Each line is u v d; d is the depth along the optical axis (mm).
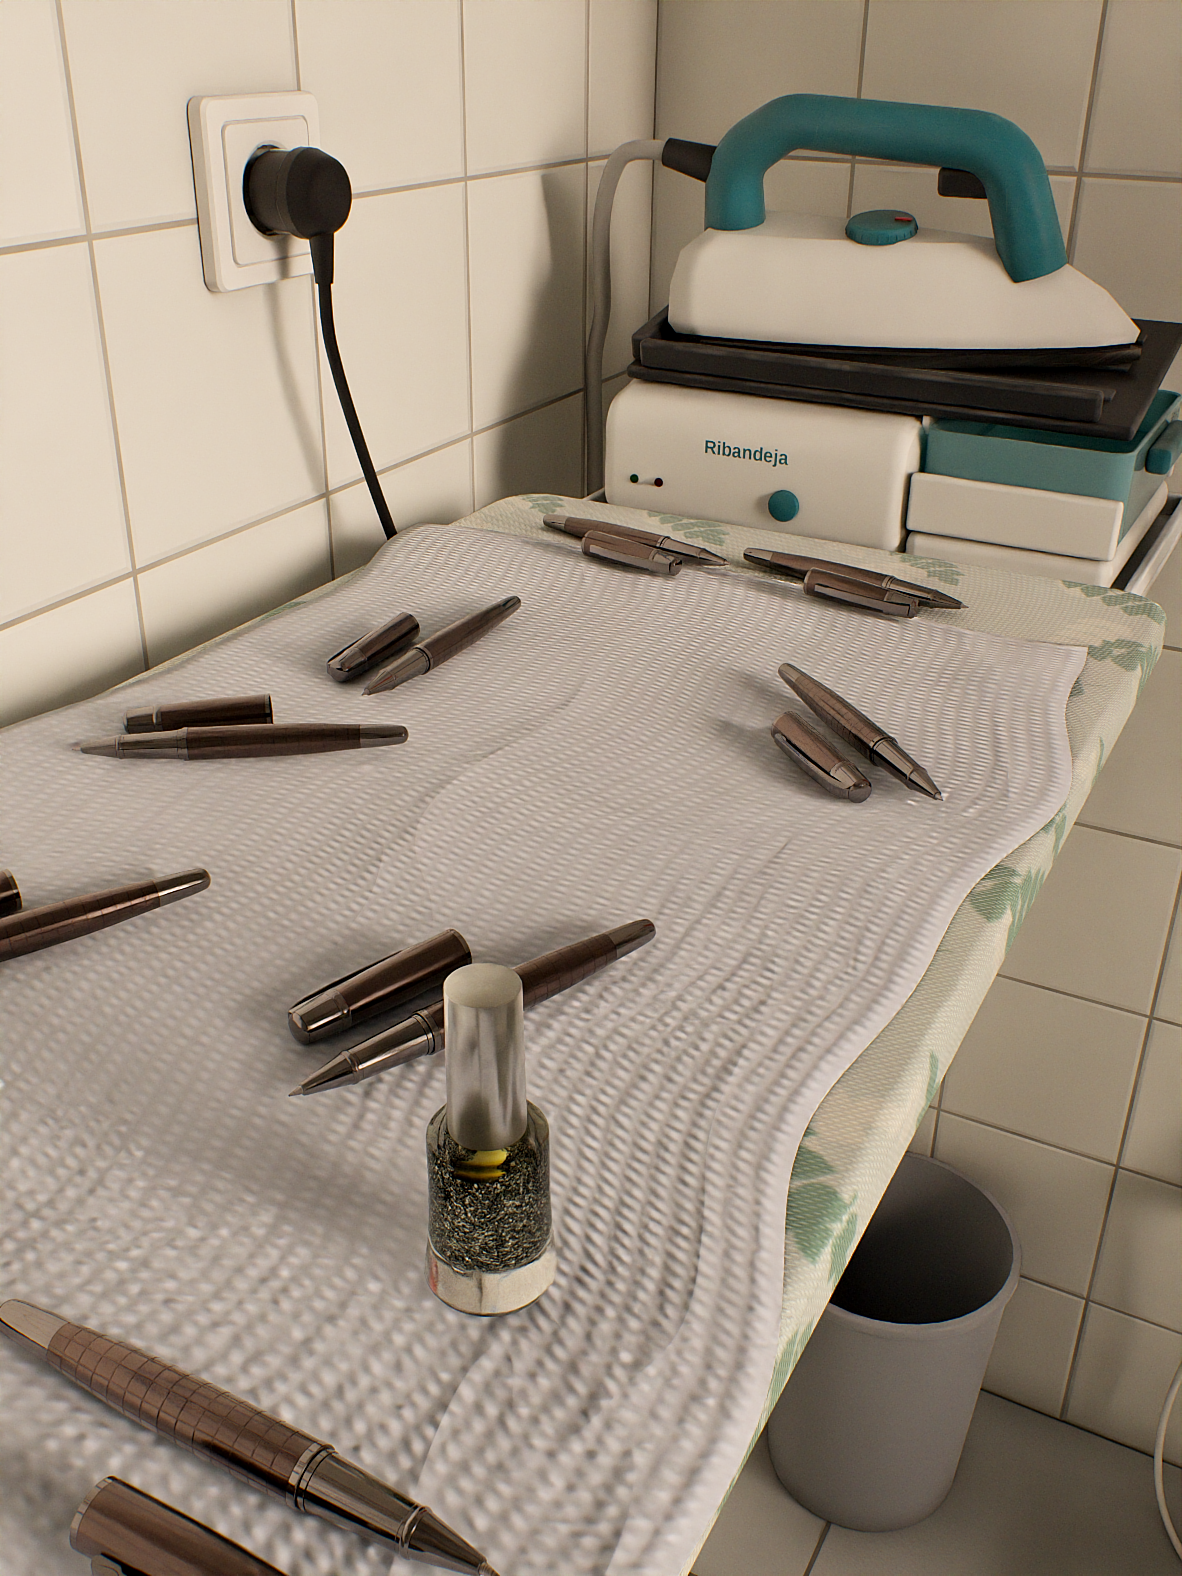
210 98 672
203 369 720
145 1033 418
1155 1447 1293
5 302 610
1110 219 954
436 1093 397
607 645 677
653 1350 321
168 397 704
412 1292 335
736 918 475
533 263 965
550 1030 422
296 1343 322
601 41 978
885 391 823
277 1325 326
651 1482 292
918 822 532
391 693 626
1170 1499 1302
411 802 541
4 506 633
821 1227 357
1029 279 813
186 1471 294
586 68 969
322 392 804
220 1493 289
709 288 868
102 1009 428
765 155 846
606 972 447
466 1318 329
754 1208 359
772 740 591
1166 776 1083
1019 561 806
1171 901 1120
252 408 758
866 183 1015
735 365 857
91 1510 271
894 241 837
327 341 736
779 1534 1267
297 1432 288
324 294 725
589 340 993
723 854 511
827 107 818
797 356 841
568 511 859
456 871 498
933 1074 422
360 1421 305
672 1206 359
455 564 771
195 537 742
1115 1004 1177
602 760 574
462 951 437
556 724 602
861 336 847
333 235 714
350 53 763
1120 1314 1295
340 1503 277
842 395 837
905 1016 431
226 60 688
